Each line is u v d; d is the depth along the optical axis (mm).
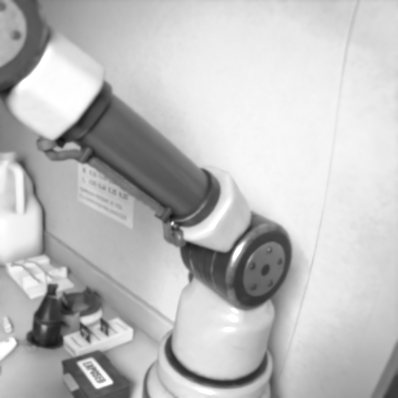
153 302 694
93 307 736
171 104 541
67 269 928
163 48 519
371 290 355
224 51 433
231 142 471
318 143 369
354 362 385
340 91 328
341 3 302
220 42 433
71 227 895
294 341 458
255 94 418
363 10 290
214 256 304
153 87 562
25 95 185
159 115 568
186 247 336
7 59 166
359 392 383
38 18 163
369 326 363
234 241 284
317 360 432
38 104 190
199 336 333
